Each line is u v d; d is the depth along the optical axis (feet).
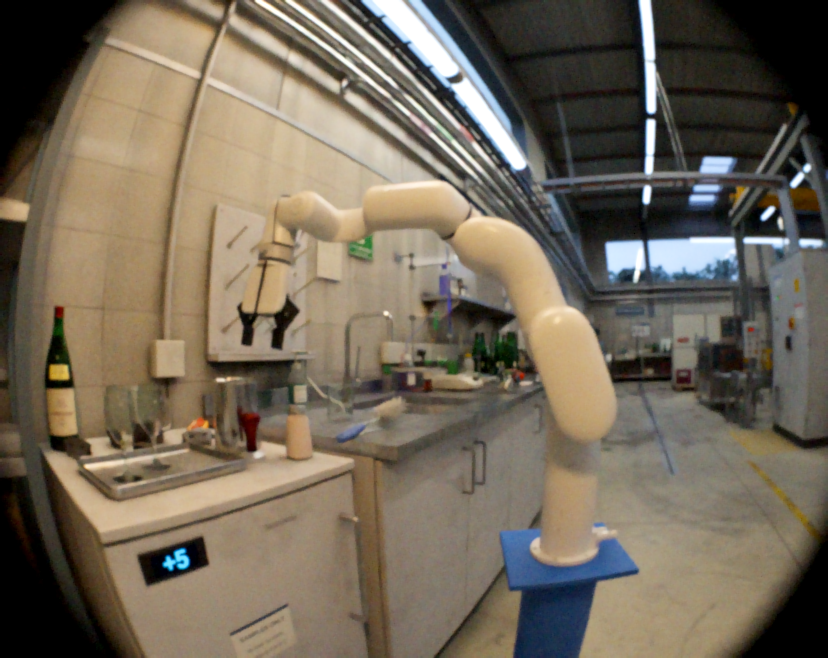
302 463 2.528
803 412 8.676
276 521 2.038
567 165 30.751
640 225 40.094
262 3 3.545
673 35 12.524
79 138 2.289
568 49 15.907
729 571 4.156
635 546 5.989
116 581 1.106
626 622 3.845
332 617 2.335
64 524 1.620
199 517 1.582
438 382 6.660
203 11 3.177
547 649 1.851
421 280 8.103
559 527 1.971
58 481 1.500
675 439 13.375
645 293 40.009
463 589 4.074
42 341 2.187
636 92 18.448
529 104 20.965
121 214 2.875
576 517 1.942
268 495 1.995
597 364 1.754
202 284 3.802
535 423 7.063
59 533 1.862
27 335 1.318
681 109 19.033
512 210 13.479
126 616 1.099
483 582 4.686
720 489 7.600
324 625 2.250
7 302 1.845
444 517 3.639
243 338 2.622
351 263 6.118
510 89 16.493
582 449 1.999
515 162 11.220
